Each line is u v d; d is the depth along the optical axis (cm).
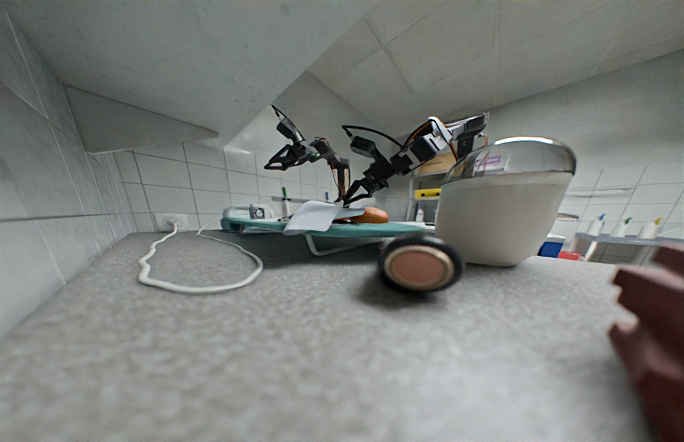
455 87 153.5
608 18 98.6
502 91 157.2
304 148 44.2
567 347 10.3
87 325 11.4
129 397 7.0
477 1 92.1
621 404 7.2
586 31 105.7
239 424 6.2
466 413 6.7
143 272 20.0
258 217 51.5
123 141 43.8
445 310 14.1
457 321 12.6
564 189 22.3
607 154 141.2
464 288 18.5
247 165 121.3
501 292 17.7
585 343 10.6
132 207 86.8
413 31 107.7
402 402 7.1
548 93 155.2
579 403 7.2
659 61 121.1
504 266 27.3
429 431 6.1
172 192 96.3
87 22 24.5
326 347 9.9
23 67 23.4
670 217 128.4
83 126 39.3
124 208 70.7
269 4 21.9
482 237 25.8
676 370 5.9
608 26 102.7
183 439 5.8
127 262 25.3
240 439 5.8
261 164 128.1
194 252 32.4
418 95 164.6
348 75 142.7
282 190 144.9
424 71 137.2
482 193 24.7
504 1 91.9
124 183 83.4
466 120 41.1
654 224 122.9
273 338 10.5
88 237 29.2
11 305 12.8
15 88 20.4
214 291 16.1
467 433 6.1
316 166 166.0
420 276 16.0
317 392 7.4
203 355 9.2
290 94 133.4
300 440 5.8
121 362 8.6
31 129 21.4
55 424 6.1
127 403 6.8
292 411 6.7
